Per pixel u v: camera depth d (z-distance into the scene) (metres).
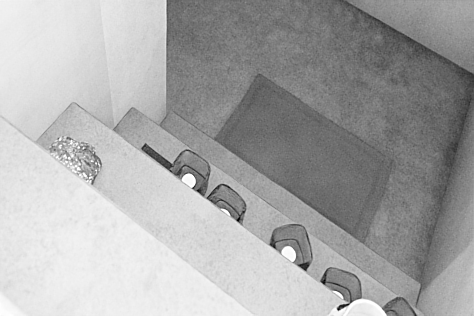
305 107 1.894
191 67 1.940
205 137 1.516
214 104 1.856
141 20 1.145
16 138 0.710
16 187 0.669
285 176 1.712
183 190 0.937
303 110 1.885
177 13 2.093
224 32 2.071
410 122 1.942
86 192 0.680
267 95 1.900
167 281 0.628
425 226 1.695
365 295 1.093
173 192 0.932
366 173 1.766
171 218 0.902
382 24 2.238
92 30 0.979
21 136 0.713
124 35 1.102
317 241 1.148
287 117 1.855
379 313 0.705
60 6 0.858
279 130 1.817
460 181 1.641
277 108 1.872
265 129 1.811
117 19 1.047
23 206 0.656
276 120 1.840
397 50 2.158
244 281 0.857
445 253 1.448
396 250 1.630
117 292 0.612
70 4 0.881
